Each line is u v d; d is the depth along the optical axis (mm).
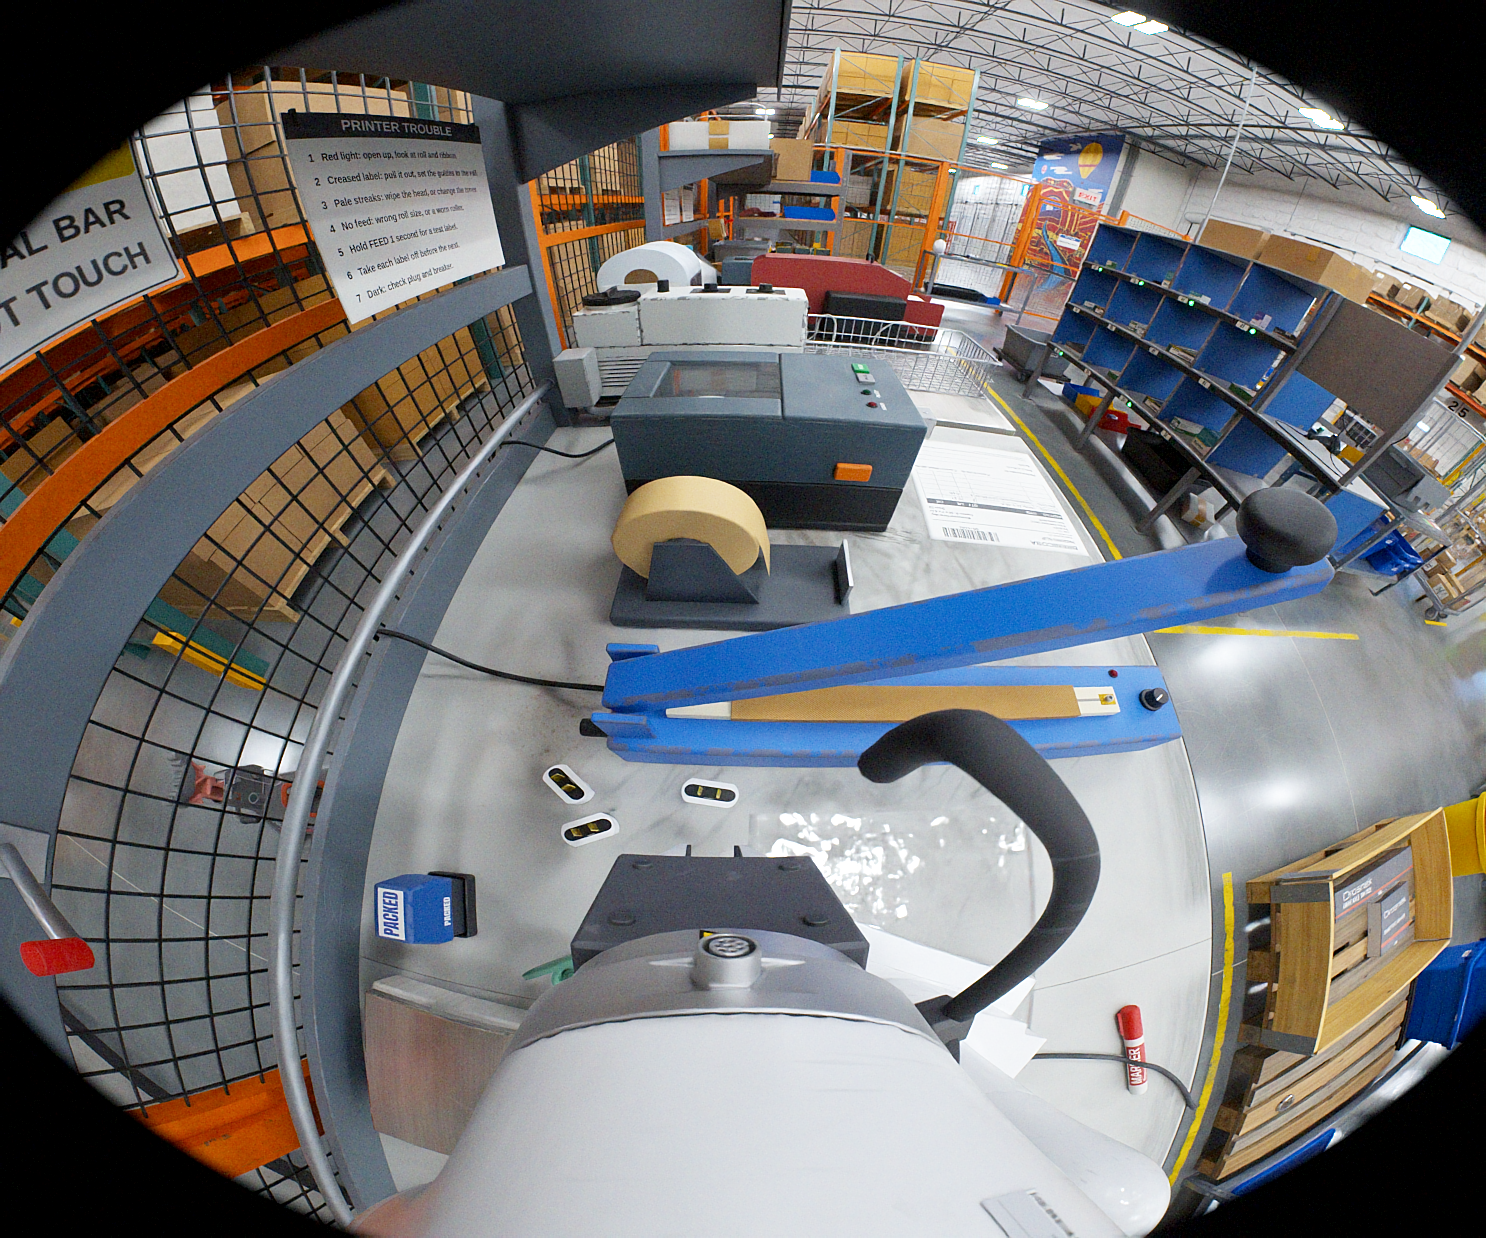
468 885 283
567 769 325
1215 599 149
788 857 144
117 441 132
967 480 612
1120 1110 132
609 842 326
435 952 251
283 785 894
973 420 733
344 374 227
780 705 324
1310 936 561
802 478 451
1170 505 1685
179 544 144
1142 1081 145
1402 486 1092
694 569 387
